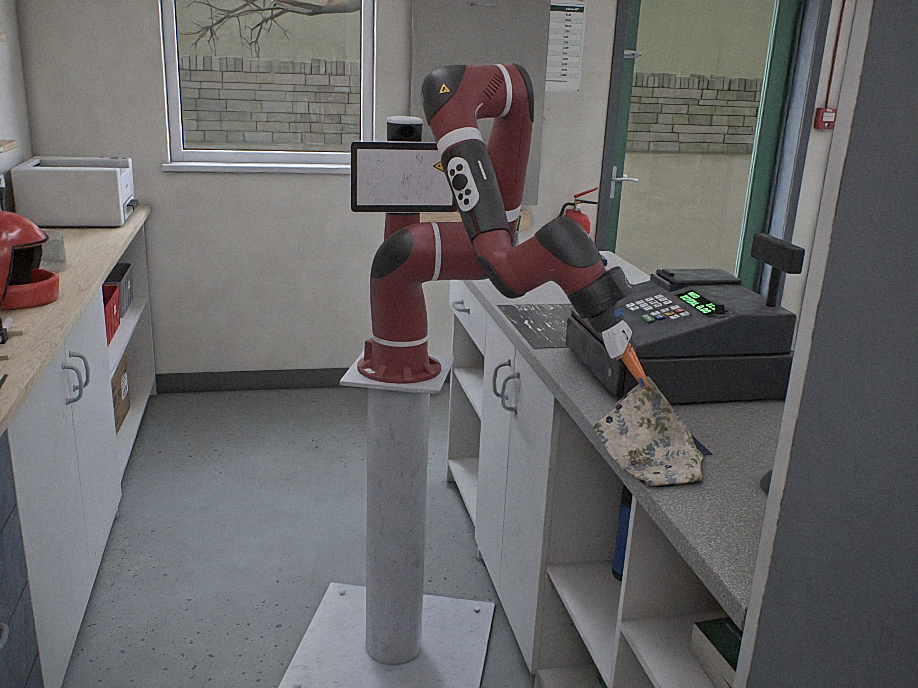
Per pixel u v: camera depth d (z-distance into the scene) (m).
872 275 0.902
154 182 3.790
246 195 3.889
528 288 1.575
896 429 0.873
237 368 4.147
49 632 2.038
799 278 4.624
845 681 0.963
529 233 4.226
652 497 1.455
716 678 1.512
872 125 0.895
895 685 0.883
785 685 1.079
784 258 1.800
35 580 1.937
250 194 3.891
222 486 3.288
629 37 4.168
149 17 3.571
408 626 2.342
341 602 2.622
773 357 1.847
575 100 4.055
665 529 1.407
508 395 2.390
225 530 2.997
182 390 4.120
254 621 2.537
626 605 1.673
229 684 2.285
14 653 1.769
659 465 1.537
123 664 2.339
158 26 3.589
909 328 0.851
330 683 2.289
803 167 4.401
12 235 2.285
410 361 2.091
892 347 0.875
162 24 3.666
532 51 3.873
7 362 1.959
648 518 1.615
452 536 3.025
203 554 2.852
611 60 4.028
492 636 2.521
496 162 1.842
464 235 1.956
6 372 1.902
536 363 2.083
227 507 3.143
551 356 2.099
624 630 1.666
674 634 1.652
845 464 0.953
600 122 4.115
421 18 3.731
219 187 3.853
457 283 3.015
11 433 1.795
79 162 3.503
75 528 2.329
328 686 2.278
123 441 3.387
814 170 4.431
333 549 2.915
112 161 3.528
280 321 4.114
